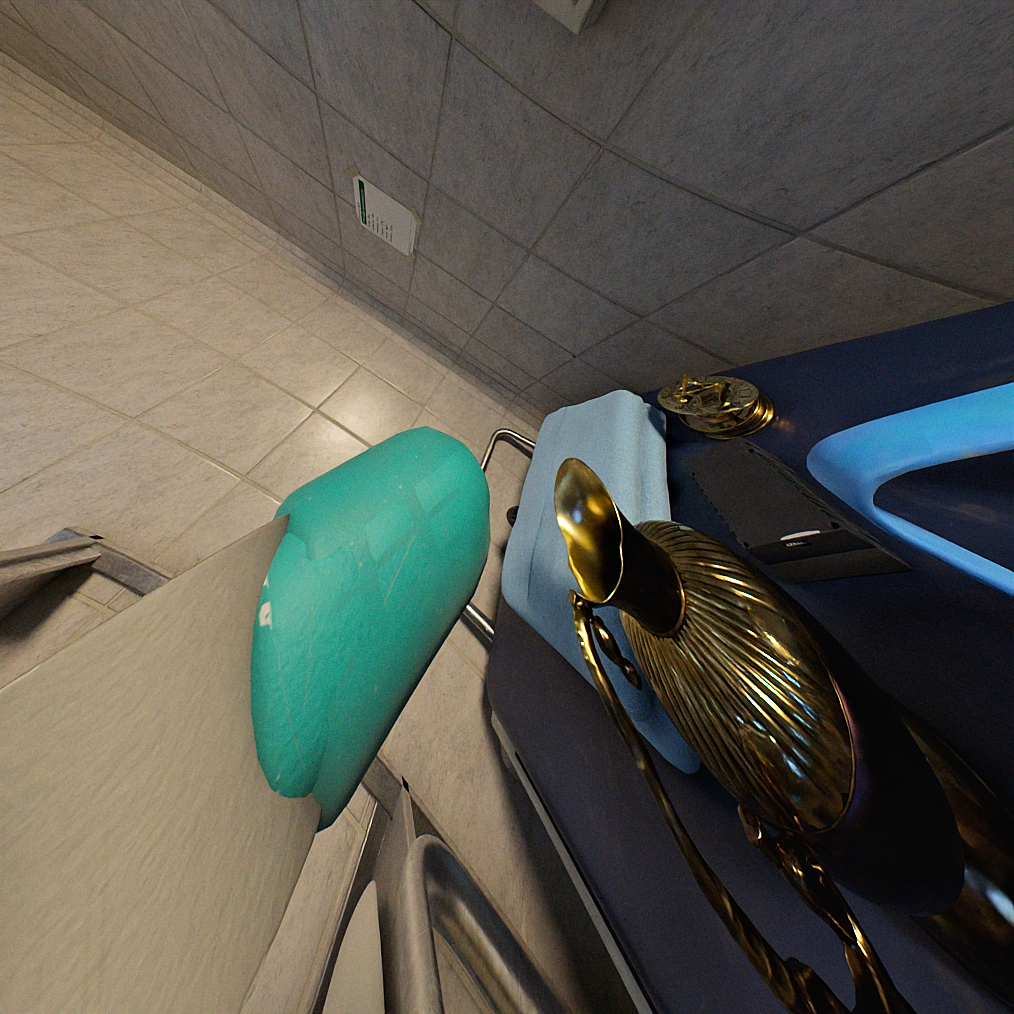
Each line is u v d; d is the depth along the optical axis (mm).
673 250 500
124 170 1115
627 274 556
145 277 938
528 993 301
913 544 145
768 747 207
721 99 389
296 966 557
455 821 635
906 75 352
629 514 401
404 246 803
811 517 305
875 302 463
